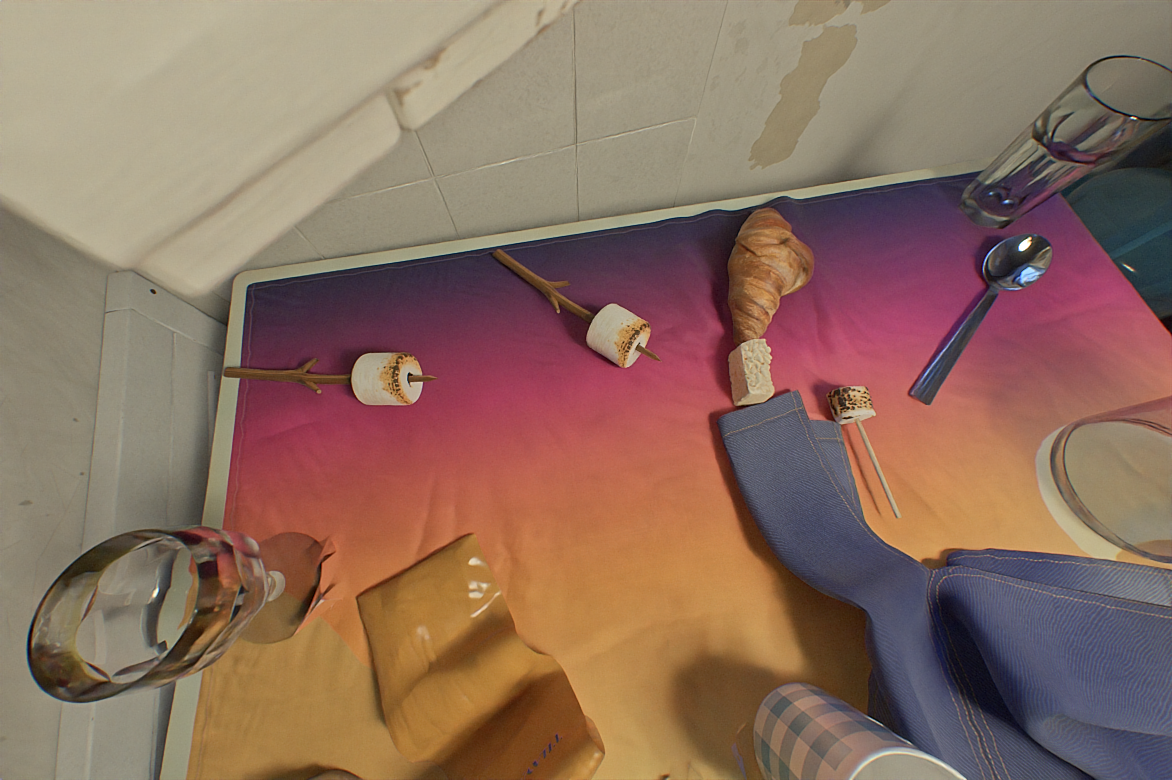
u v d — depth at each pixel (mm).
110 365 394
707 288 428
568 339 411
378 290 432
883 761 276
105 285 425
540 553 343
